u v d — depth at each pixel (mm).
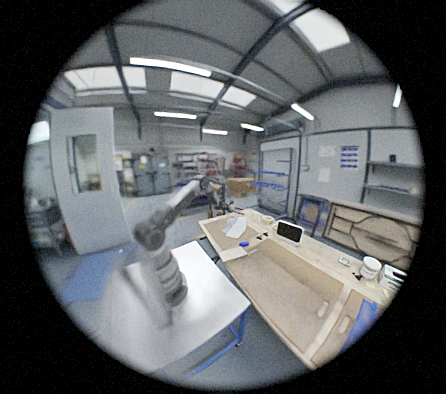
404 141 649
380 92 1845
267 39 1834
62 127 849
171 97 4334
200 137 7189
